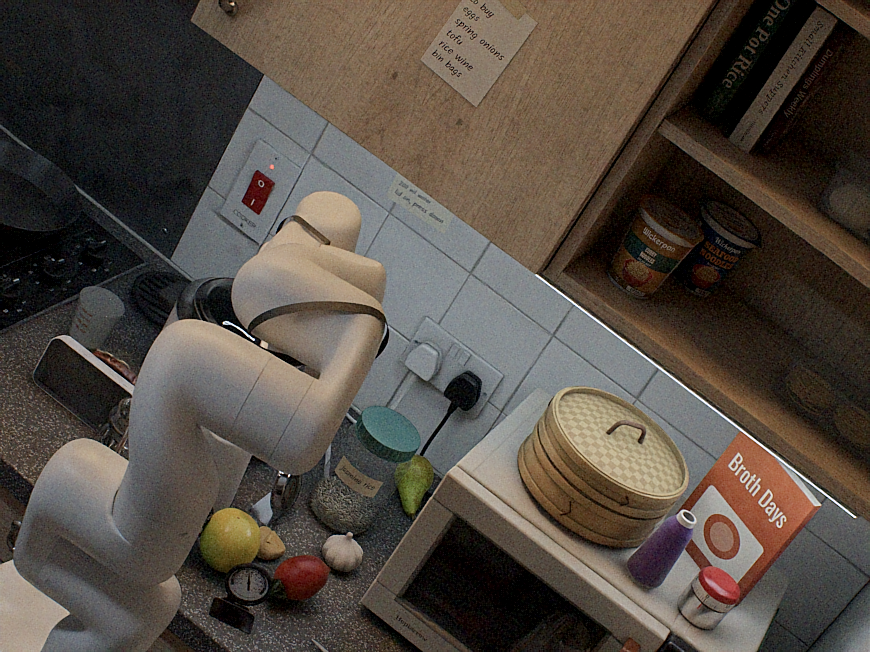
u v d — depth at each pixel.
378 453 2.076
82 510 1.392
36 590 1.822
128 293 2.351
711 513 2.011
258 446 1.319
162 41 2.360
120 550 1.392
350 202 1.724
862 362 2.047
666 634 1.870
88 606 1.469
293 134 2.315
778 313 2.077
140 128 2.424
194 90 2.362
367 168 2.281
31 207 2.380
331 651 1.951
